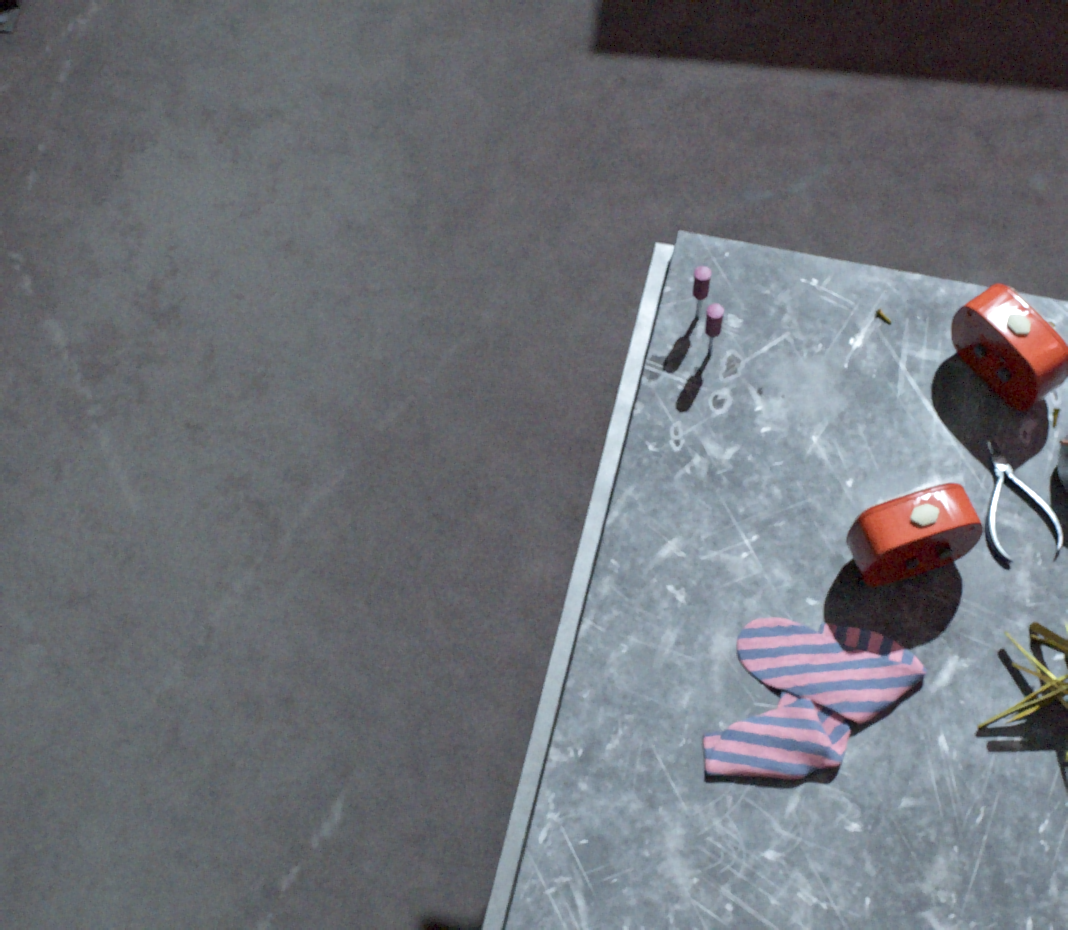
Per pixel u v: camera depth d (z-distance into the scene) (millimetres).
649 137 2990
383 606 2622
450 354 2810
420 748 2525
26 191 2961
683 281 1912
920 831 1644
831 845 1640
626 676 1715
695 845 1641
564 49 3076
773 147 2977
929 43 3069
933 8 3103
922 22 3090
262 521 2686
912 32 3080
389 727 2539
